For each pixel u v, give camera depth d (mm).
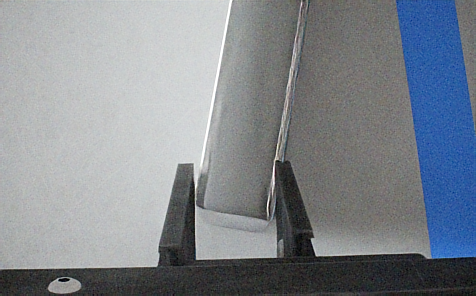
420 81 346
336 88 345
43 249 334
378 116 344
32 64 343
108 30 345
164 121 341
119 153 339
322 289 165
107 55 344
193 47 345
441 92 345
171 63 344
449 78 346
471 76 347
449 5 350
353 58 346
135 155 339
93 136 340
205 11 347
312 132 342
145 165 339
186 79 343
